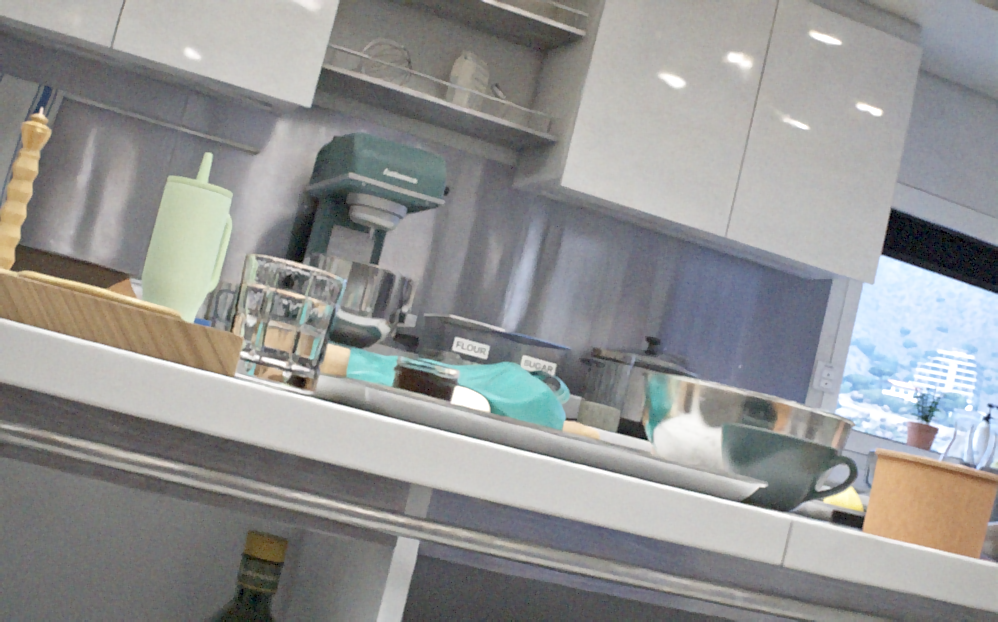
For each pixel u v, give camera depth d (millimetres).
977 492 1281
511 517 1129
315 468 1079
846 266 3772
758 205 3685
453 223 3774
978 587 1240
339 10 3674
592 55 3533
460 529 1081
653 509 1136
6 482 1265
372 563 1139
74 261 1516
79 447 988
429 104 3515
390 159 3169
